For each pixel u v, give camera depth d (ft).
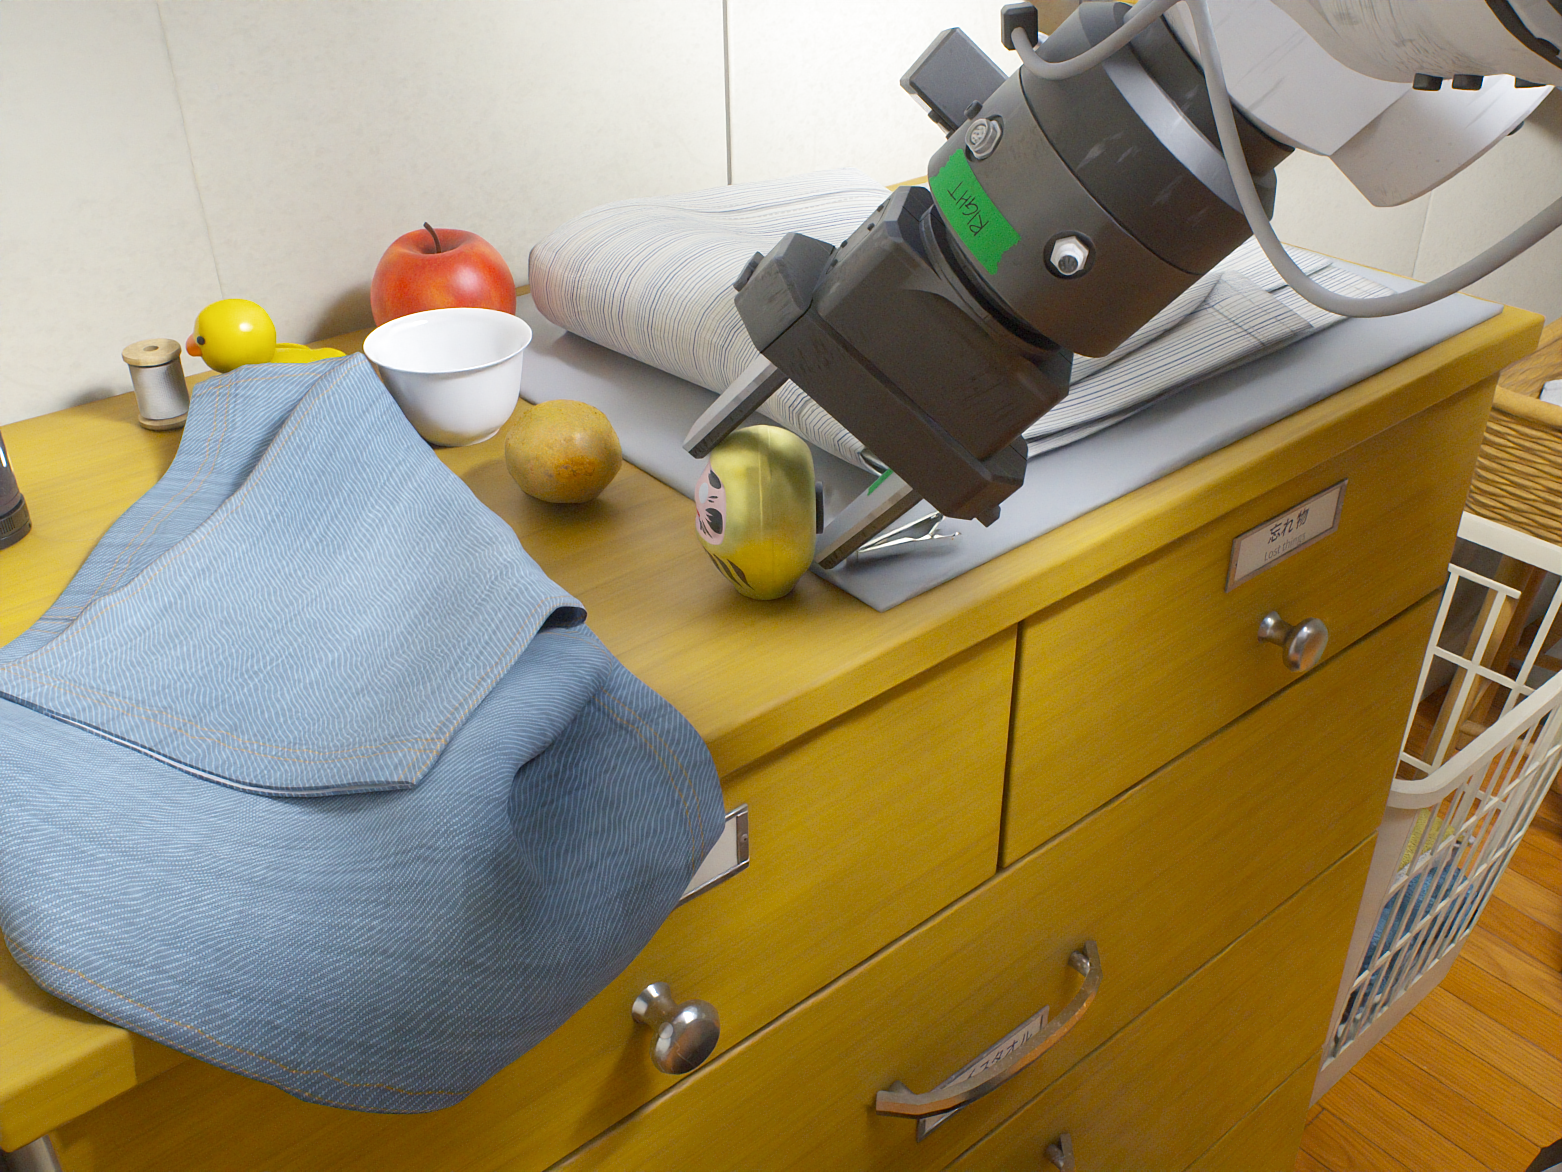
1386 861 3.756
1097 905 2.533
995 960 2.374
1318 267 2.749
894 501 1.786
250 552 1.936
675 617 1.856
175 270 2.446
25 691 1.648
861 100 3.256
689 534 2.032
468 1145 1.719
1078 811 2.355
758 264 1.733
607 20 2.776
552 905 1.447
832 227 2.751
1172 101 1.413
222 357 2.211
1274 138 1.439
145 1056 1.329
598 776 1.576
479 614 1.709
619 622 1.847
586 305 2.423
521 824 1.512
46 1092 1.278
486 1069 1.391
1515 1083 4.680
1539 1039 4.827
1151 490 2.127
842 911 2.031
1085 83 1.423
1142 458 2.193
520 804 1.535
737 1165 2.116
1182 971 2.887
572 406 2.052
